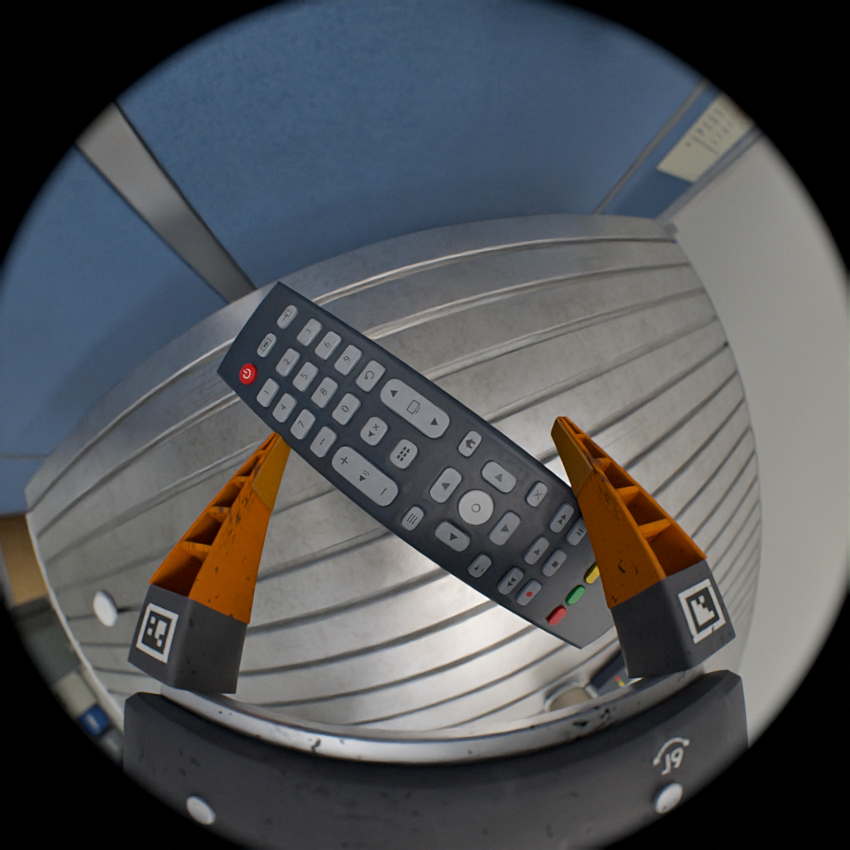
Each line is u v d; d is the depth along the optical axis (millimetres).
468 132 209
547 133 214
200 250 229
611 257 255
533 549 82
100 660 140
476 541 85
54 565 146
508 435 222
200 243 220
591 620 79
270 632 189
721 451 252
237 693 175
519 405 238
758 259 156
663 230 281
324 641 193
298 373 92
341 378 92
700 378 256
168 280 237
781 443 209
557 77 120
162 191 127
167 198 138
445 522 85
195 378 201
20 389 127
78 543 172
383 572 204
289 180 207
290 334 95
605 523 65
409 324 235
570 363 233
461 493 86
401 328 234
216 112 88
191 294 287
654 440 238
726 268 220
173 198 143
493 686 202
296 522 201
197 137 101
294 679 185
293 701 189
